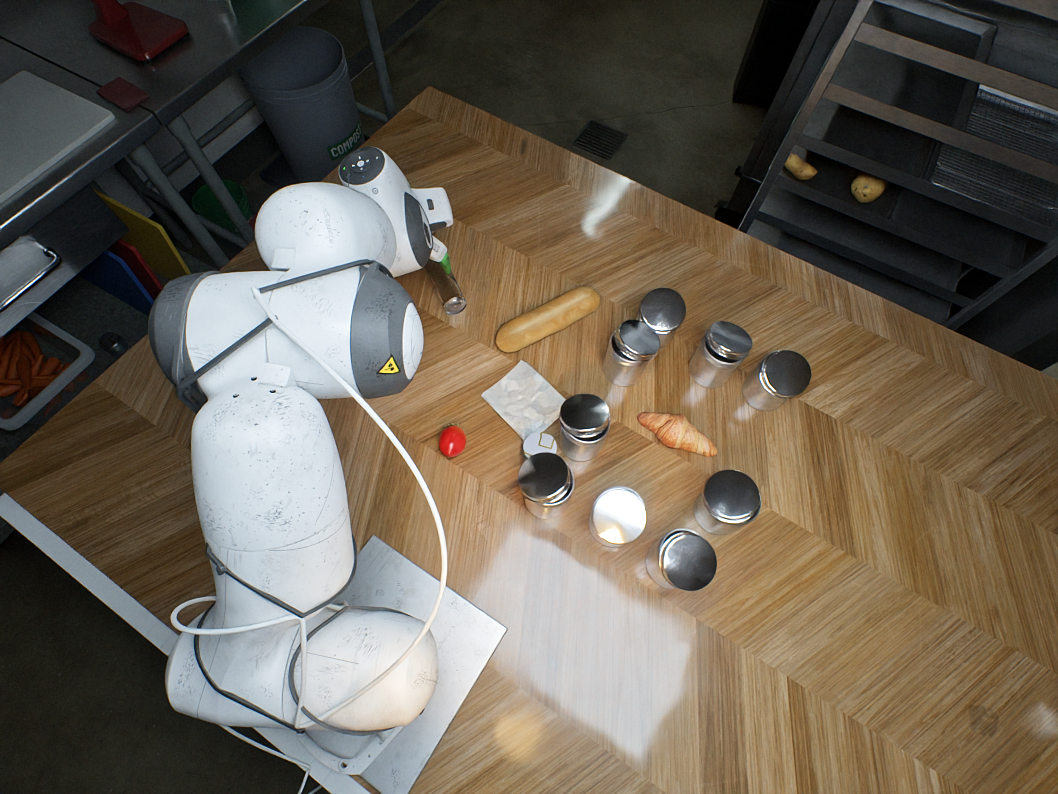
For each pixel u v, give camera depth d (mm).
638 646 865
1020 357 1265
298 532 404
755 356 1105
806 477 996
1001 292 1338
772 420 1044
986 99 1423
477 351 1088
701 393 1064
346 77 1911
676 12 3034
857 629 887
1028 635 892
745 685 846
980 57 1276
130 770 1457
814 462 1010
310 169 2087
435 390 1047
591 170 1316
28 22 1390
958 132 1137
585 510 956
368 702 477
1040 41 1301
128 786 1442
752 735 817
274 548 400
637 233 1235
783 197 1770
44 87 1269
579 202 1270
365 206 518
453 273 1169
